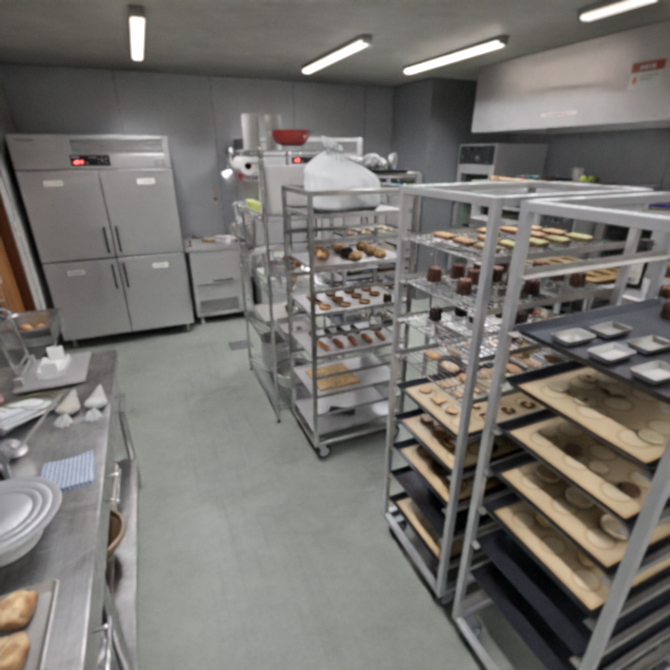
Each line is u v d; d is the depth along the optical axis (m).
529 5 2.298
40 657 0.829
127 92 4.148
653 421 1.004
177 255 4.142
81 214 3.700
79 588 0.964
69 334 4.019
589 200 1.057
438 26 2.677
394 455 2.676
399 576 1.911
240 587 1.864
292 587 1.864
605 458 1.116
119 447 2.754
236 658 1.602
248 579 1.899
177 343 4.258
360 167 2.218
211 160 4.666
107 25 2.642
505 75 3.697
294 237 4.548
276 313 3.357
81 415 1.601
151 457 2.662
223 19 2.528
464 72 4.212
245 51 3.325
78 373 1.861
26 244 3.626
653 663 1.368
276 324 3.032
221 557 2.003
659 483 0.811
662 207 3.299
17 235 3.407
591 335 1.058
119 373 3.680
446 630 1.695
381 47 3.207
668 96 2.608
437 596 1.752
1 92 3.679
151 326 4.295
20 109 3.881
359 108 5.097
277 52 3.360
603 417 1.020
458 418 1.553
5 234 3.252
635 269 1.537
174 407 3.186
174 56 3.491
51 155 3.466
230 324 4.728
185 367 3.781
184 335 4.445
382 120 5.264
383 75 4.366
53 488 1.122
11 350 2.465
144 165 3.752
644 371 0.906
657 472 0.811
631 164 3.901
